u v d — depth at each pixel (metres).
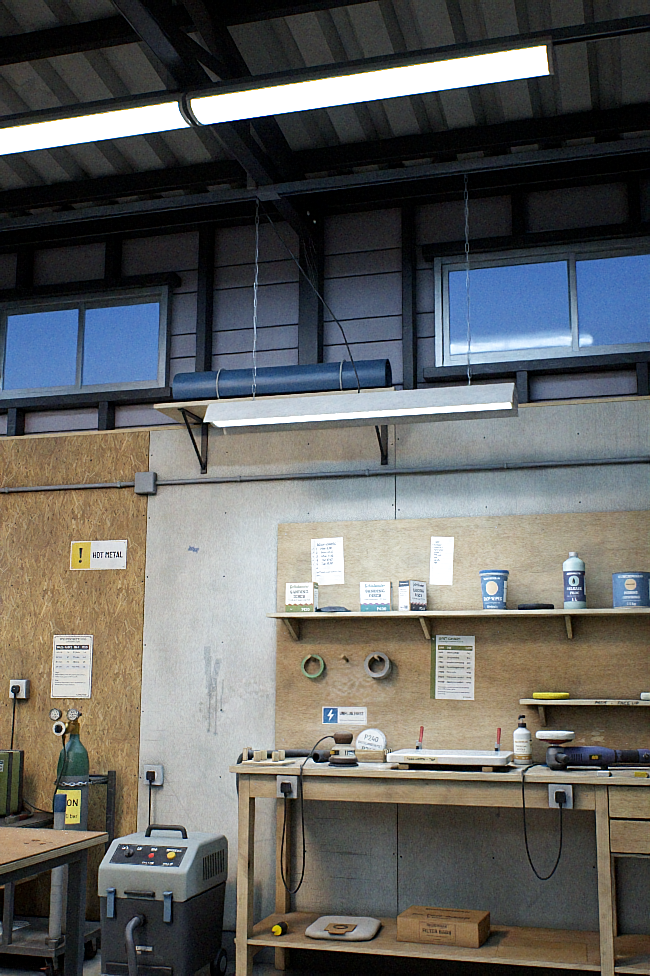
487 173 4.957
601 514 4.538
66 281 5.617
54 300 5.558
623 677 4.404
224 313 5.327
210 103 3.728
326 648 4.774
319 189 4.558
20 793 4.898
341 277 5.196
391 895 4.536
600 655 4.444
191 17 3.938
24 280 5.595
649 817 3.797
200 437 5.140
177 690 4.958
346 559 4.816
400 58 3.599
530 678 4.507
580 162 4.842
